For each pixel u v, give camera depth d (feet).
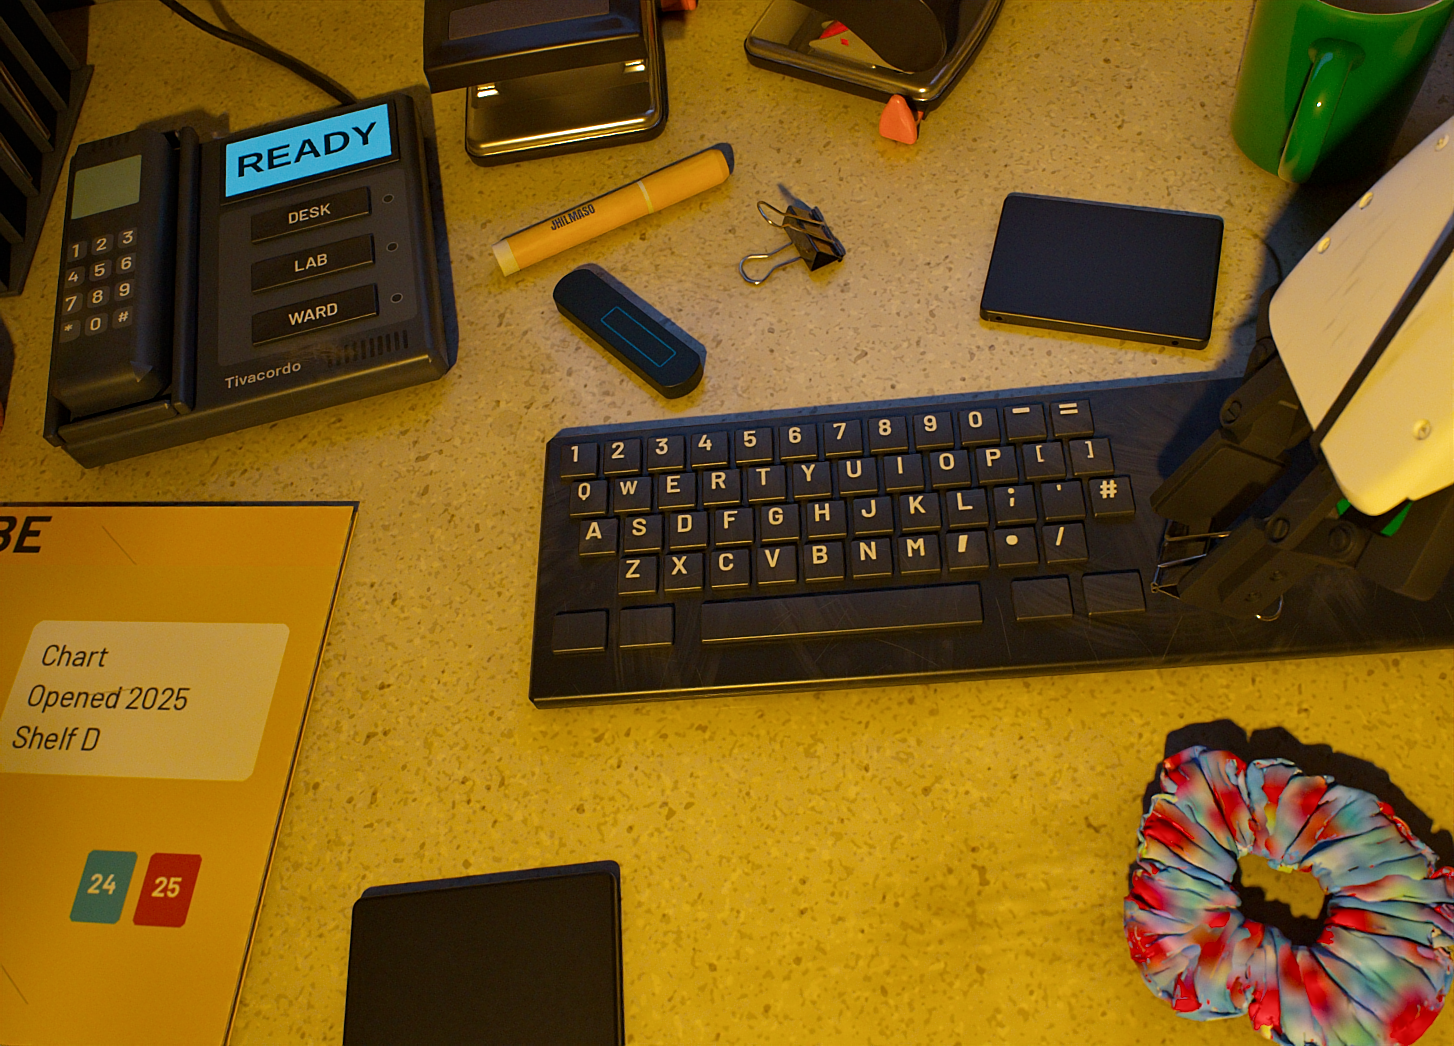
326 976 1.478
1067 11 2.118
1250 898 1.395
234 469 1.861
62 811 1.602
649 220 2.003
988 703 1.543
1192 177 1.909
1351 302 1.216
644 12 1.971
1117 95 2.010
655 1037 1.400
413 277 1.890
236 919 1.505
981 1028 1.364
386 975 1.447
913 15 1.884
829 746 1.541
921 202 1.951
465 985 1.430
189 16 2.247
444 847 1.538
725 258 1.945
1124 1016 1.352
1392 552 1.164
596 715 1.598
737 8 2.224
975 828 1.470
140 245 1.880
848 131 2.044
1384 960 1.281
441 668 1.658
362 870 1.536
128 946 1.504
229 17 2.392
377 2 2.358
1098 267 1.818
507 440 1.826
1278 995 1.278
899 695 1.562
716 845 1.498
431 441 1.842
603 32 1.884
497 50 1.890
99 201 1.933
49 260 2.128
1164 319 1.760
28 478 1.902
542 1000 1.412
